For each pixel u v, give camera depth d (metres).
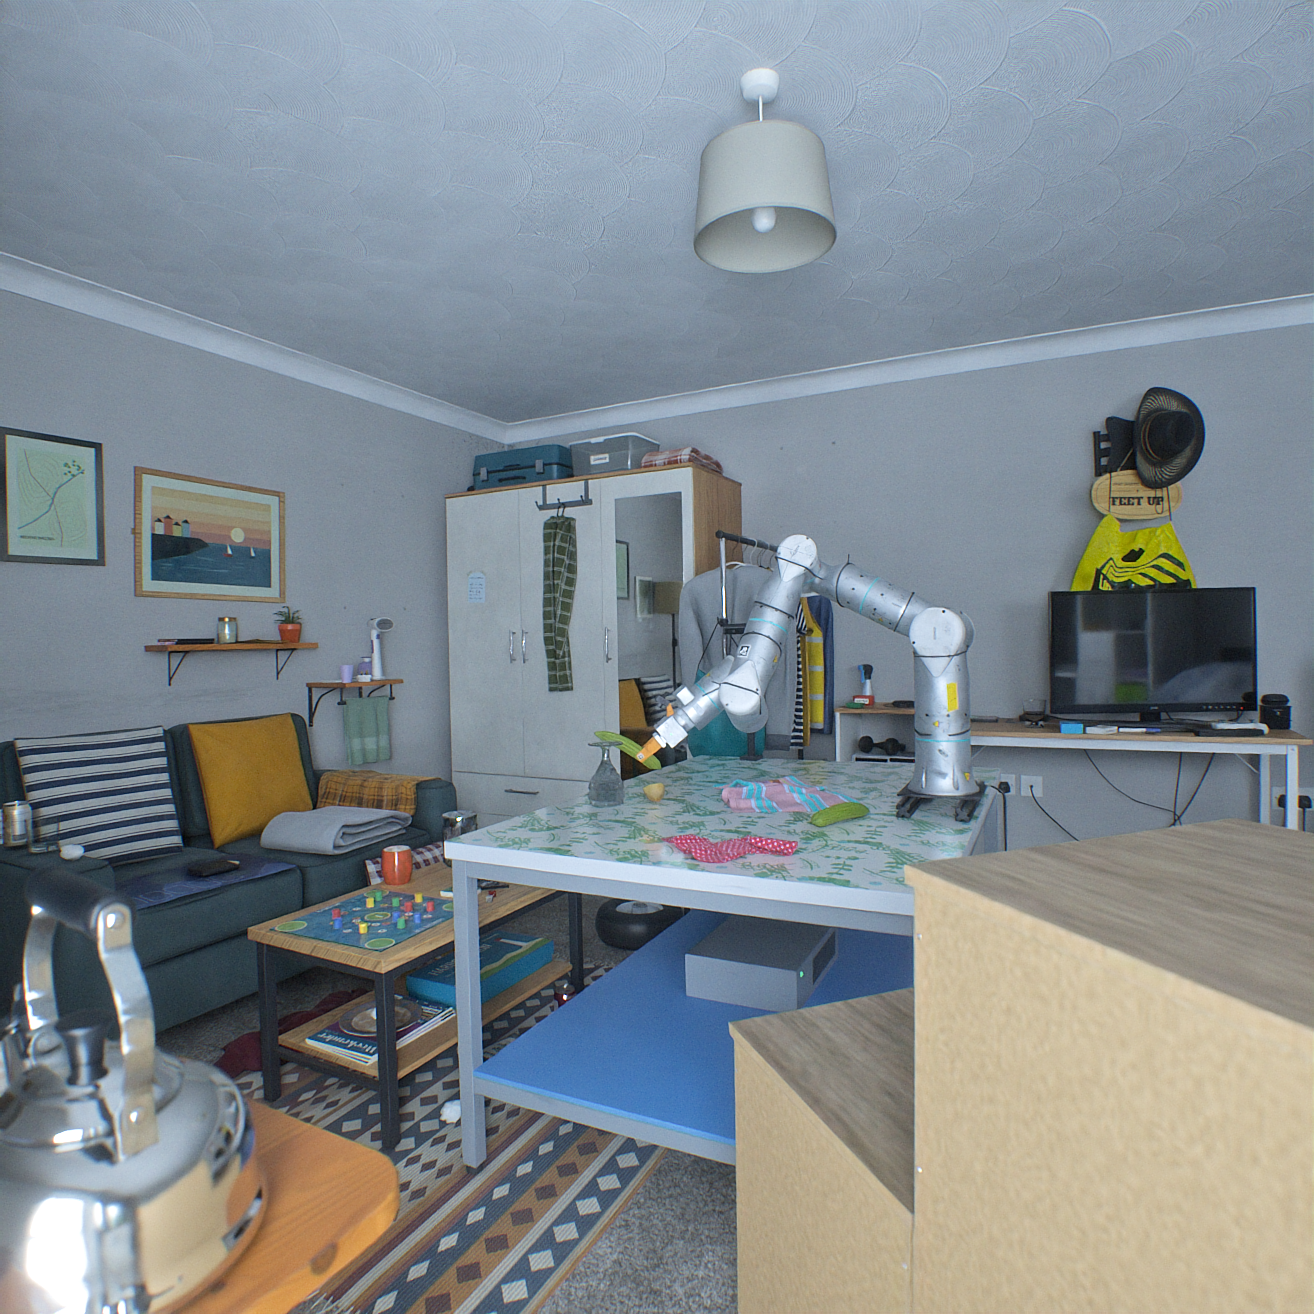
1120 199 2.276
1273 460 3.047
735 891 1.390
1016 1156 0.537
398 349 3.393
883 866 1.419
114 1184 0.411
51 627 2.605
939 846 1.542
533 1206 1.563
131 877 2.315
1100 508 3.140
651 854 1.537
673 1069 1.652
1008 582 3.500
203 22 1.537
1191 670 2.941
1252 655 2.912
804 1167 0.822
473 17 1.563
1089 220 2.399
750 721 2.025
